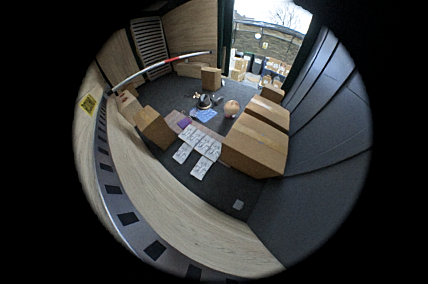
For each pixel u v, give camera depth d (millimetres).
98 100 196
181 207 247
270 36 2084
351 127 103
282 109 598
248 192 549
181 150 673
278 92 779
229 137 418
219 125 879
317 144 266
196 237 129
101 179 59
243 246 146
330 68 203
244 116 506
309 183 215
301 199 205
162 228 98
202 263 52
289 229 150
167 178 440
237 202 504
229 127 872
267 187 515
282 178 419
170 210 185
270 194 428
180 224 150
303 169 283
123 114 598
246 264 65
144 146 608
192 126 813
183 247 77
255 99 628
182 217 189
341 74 126
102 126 154
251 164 418
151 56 1178
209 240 136
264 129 462
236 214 455
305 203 176
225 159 593
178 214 192
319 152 237
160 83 1494
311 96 421
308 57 514
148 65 1271
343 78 120
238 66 2238
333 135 184
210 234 168
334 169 134
